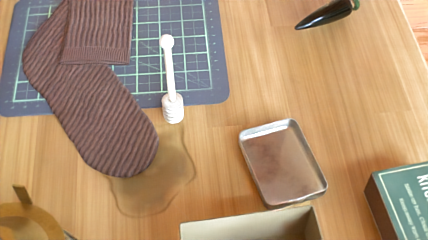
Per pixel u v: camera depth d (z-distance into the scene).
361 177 0.543
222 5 0.681
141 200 0.526
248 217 0.467
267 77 0.615
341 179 0.542
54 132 0.570
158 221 0.514
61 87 0.596
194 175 0.542
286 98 0.599
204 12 0.669
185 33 0.649
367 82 0.613
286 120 0.568
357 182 0.540
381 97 0.601
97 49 0.622
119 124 0.571
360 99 0.599
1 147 0.559
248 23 0.663
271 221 0.479
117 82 0.598
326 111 0.589
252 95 0.600
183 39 0.643
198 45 0.638
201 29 0.653
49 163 0.549
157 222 0.514
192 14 0.667
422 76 0.619
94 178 0.540
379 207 0.499
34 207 0.405
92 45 0.625
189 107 0.590
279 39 0.649
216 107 0.591
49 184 0.535
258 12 0.674
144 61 0.623
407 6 1.856
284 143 0.564
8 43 0.638
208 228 0.471
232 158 0.555
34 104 0.587
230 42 0.645
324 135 0.571
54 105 0.581
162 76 0.611
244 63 0.627
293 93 0.603
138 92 0.598
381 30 0.659
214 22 0.660
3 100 0.590
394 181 0.499
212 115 0.585
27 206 0.405
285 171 0.545
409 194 0.491
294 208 0.468
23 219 0.396
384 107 0.593
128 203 0.525
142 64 0.621
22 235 0.376
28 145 0.561
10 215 0.400
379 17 0.672
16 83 0.604
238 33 0.653
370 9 0.680
